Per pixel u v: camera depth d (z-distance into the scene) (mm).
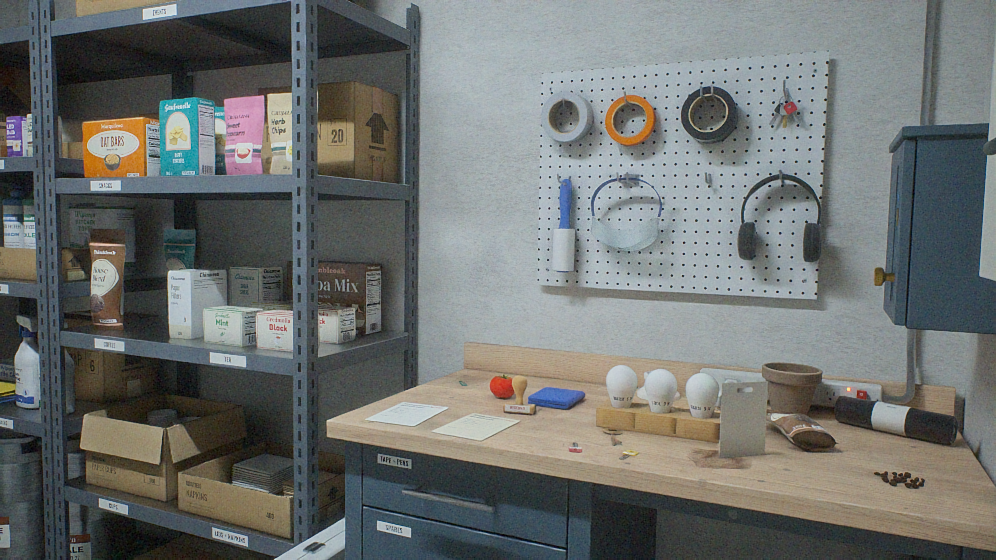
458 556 1287
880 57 1453
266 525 1633
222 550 1978
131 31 1878
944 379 1440
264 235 2162
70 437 2251
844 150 1491
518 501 1230
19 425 1972
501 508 1244
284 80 2094
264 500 1632
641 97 1605
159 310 2370
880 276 1114
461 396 1561
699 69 1582
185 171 1726
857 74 1472
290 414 2161
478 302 1871
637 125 1647
